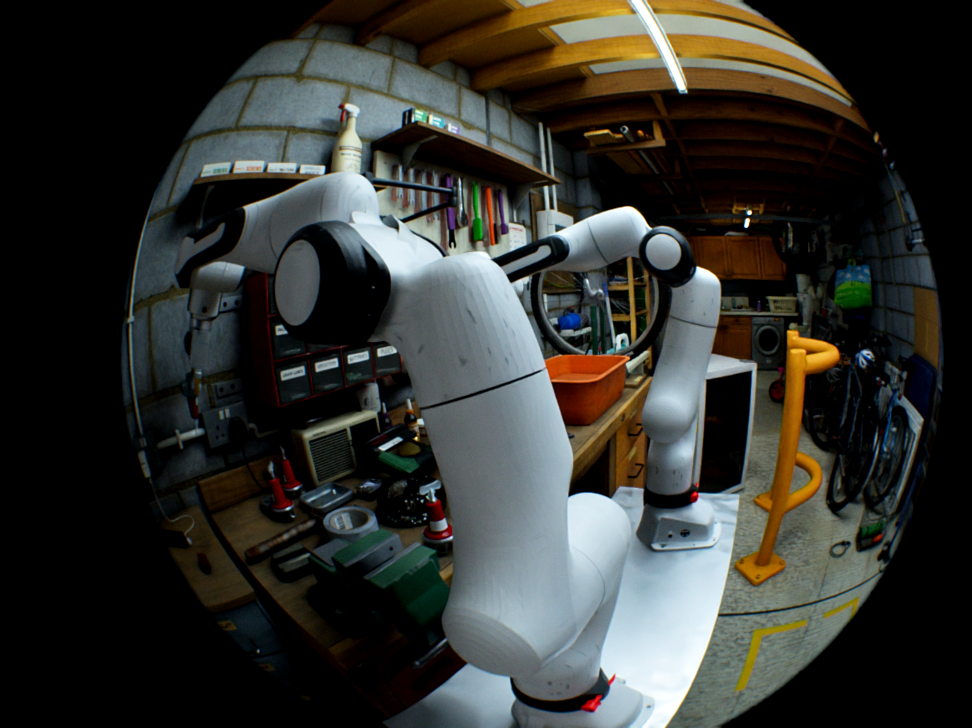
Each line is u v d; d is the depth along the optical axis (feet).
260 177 2.168
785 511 4.601
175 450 1.795
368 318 0.944
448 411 0.956
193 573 0.971
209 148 1.737
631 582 2.446
